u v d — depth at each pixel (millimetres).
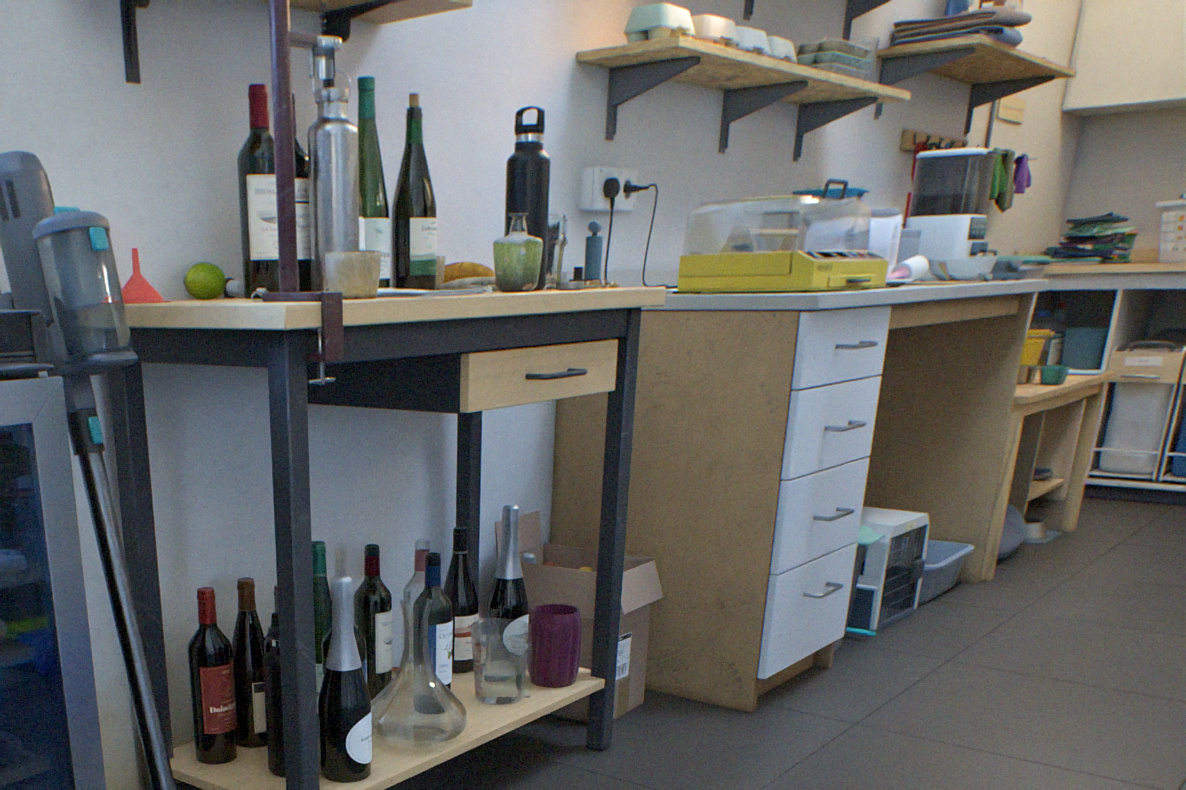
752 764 2450
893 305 2799
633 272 2904
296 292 1601
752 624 2665
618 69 2654
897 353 3737
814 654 3035
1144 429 4931
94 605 1999
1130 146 5129
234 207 2007
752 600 2648
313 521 2332
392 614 2581
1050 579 3819
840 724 2652
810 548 2692
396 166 2259
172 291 1958
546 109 2540
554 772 2433
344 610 1903
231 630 2243
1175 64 4683
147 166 1866
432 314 1752
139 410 1879
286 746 1844
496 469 2726
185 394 2029
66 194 1777
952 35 3514
